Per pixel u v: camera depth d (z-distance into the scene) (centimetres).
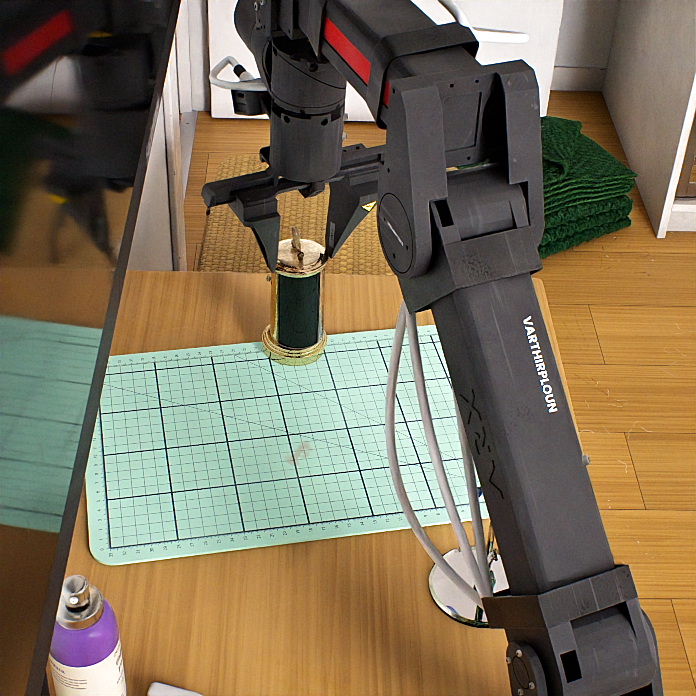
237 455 100.5
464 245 71.4
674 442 222.0
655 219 274.0
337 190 103.0
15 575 31.1
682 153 259.5
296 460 100.3
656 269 263.6
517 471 70.5
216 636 86.9
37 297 33.2
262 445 101.5
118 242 47.8
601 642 69.6
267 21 88.7
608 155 272.7
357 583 91.0
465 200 72.0
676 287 258.8
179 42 296.4
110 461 99.4
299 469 99.5
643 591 195.0
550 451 71.3
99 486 97.2
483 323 71.5
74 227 38.4
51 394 35.3
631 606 70.4
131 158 51.1
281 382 107.7
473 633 87.9
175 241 220.3
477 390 71.7
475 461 74.2
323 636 87.2
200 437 102.0
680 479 214.7
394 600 89.9
